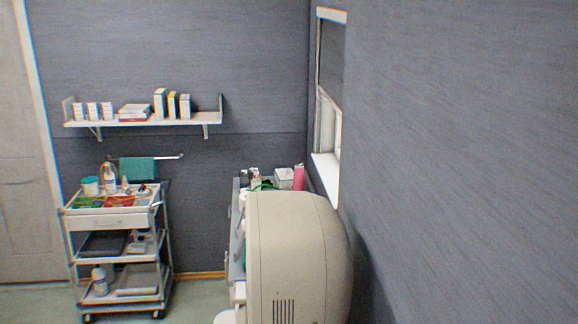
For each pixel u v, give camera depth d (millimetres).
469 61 826
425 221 1055
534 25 638
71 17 2656
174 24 2727
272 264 1315
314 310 1367
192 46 2784
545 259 629
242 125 3000
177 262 3334
